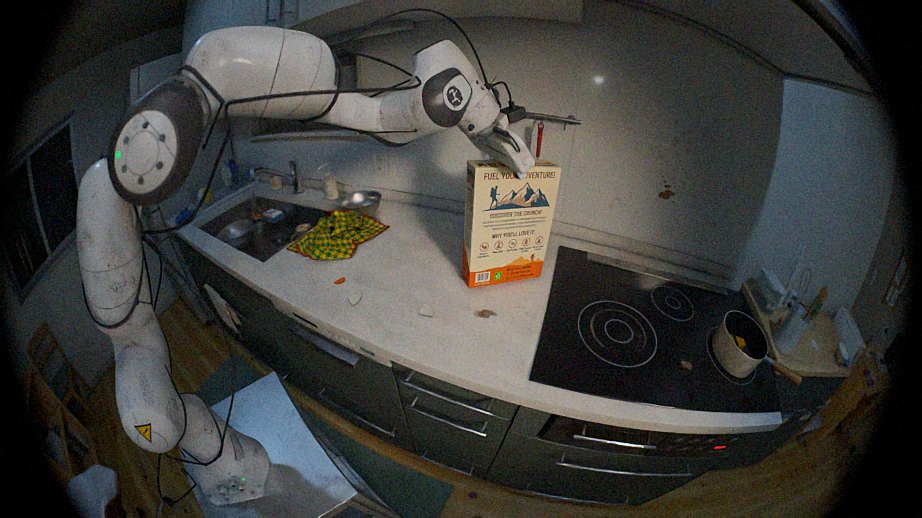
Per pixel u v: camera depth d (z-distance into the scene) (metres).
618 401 0.443
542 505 0.836
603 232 0.902
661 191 0.754
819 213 0.400
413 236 0.935
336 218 0.940
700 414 0.373
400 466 1.001
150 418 0.144
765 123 0.447
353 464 0.981
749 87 0.427
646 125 0.679
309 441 0.475
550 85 0.741
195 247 0.889
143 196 0.129
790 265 0.567
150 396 0.163
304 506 0.346
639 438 0.464
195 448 0.242
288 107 0.255
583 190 0.868
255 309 0.891
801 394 0.337
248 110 0.229
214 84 0.173
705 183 0.667
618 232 0.885
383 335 0.590
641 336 0.570
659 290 0.706
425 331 0.605
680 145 0.656
